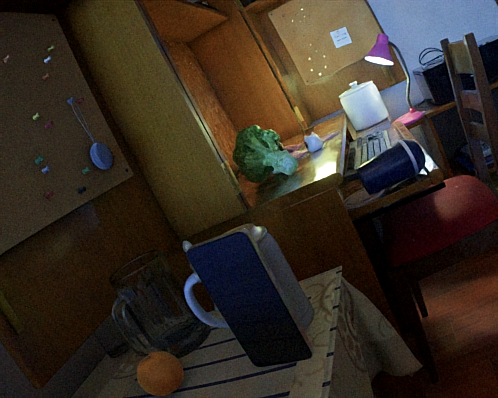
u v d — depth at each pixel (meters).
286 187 0.886
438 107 1.493
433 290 1.547
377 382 0.919
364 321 0.581
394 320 0.860
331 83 1.864
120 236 0.719
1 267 0.465
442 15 1.683
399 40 1.772
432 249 0.968
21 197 0.528
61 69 0.714
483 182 1.179
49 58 0.671
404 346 0.578
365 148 1.225
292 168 0.979
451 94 1.457
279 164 0.959
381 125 1.508
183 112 0.804
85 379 0.624
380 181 0.818
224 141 1.673
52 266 0.548
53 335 0.496
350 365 0.455
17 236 0.496
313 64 1.846
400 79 1.768
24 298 0.479
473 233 0.949
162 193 0.866
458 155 1.824
